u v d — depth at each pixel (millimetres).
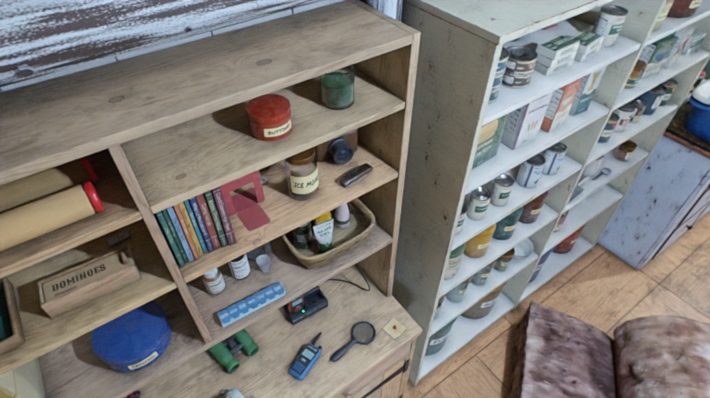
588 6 1028
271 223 1042
